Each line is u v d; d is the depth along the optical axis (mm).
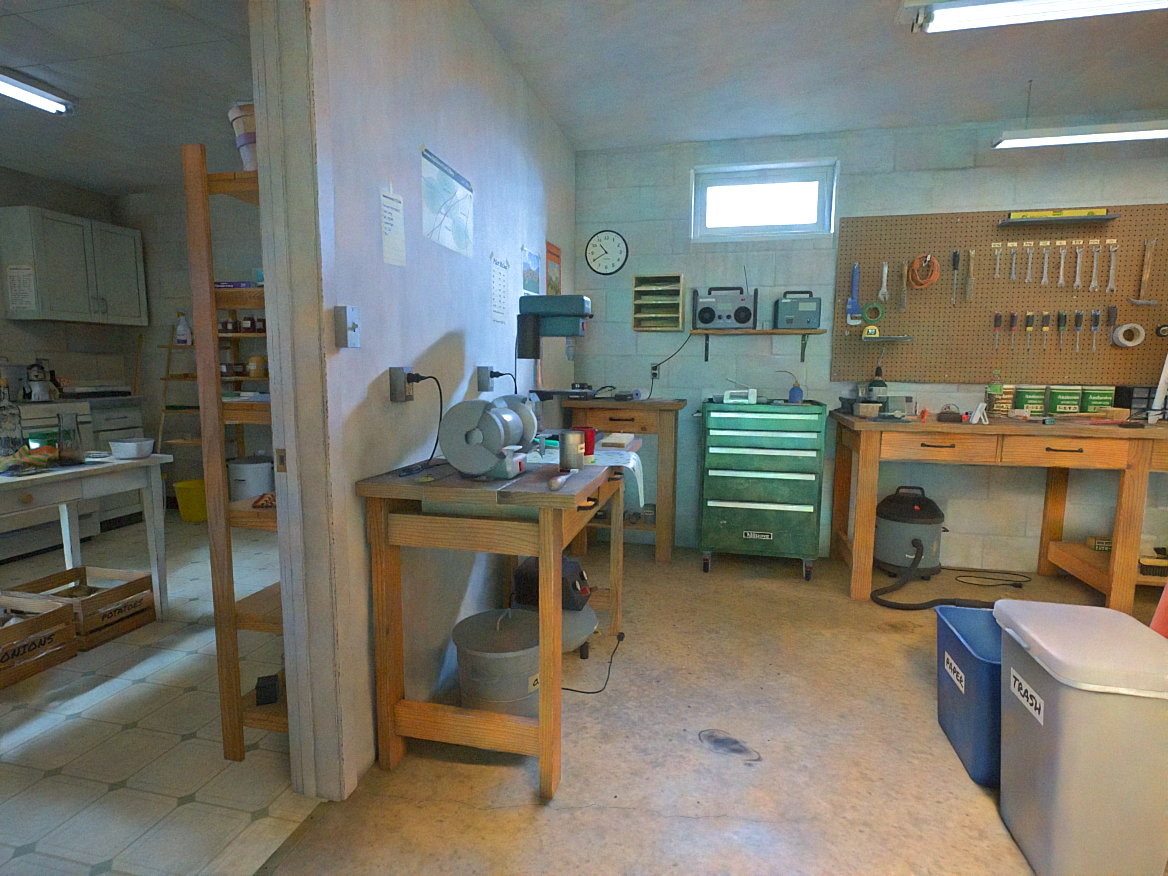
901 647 2533
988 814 1592
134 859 1426
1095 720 1250
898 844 1490
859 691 2189
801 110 3147
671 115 3223
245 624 1736
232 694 1751
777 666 2366
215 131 3286
